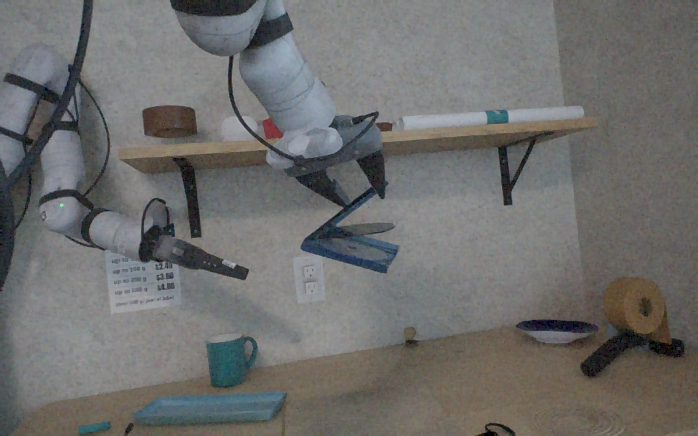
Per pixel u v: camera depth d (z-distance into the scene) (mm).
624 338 932
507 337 1213
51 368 1089
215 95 1179
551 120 1101
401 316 1265
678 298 1082
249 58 528
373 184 707
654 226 1125
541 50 1371
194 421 869
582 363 906
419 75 1292
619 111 1191
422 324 1277
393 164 1271
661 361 944
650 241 1141
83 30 264
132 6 1144
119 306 1121
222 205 1176
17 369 1075
